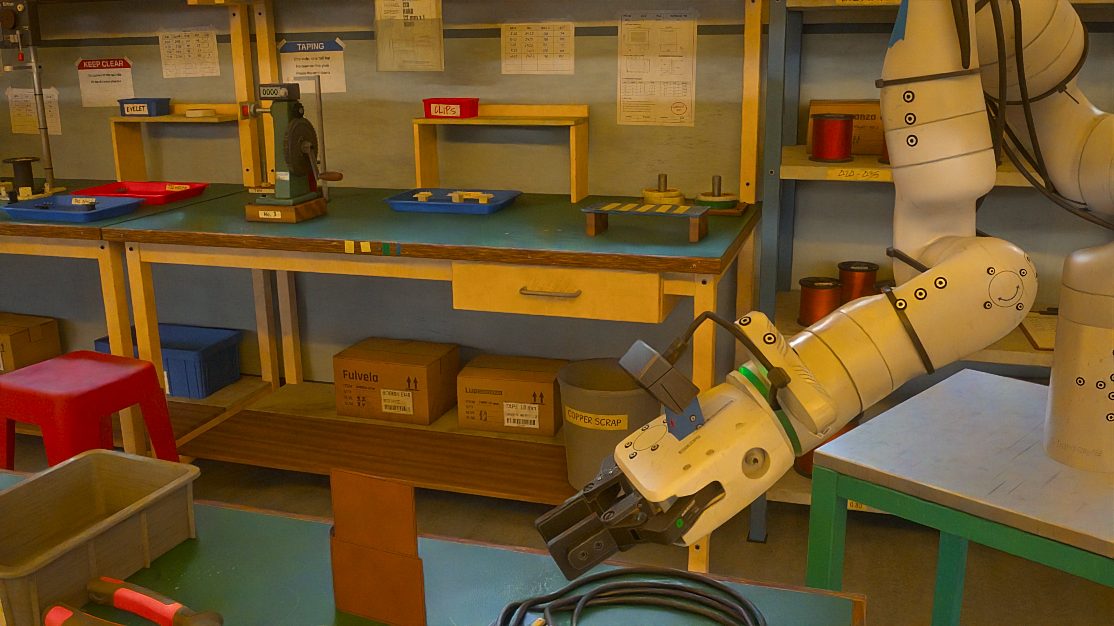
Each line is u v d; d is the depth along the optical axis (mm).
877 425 1078
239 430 2835
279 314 3236
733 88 2629
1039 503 892
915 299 686
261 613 782
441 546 883
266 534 908
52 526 896
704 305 2074
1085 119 919
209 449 2705
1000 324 683
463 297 2205
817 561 1041
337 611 783
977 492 917
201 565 854
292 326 3166
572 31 2718
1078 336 940
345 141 3009
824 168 2167
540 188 2860
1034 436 1041
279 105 2426
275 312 3239
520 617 718
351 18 2904
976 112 686
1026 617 2089
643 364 665
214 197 2875
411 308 3084
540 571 839
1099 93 2371
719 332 2807
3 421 2226
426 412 2835
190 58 3098
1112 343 920
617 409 2320
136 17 3122
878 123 2335
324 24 2935
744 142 2596
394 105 2932
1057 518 864
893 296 691
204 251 2423
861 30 2499
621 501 678
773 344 653
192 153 3184
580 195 2716
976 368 2619
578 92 2757
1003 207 2501
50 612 732
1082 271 927
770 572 2290
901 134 700
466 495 2702
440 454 2655
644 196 2546
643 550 2399
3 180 3071
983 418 1092
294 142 2430
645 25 2655
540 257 2103
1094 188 909
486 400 2781
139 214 2613
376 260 2286
